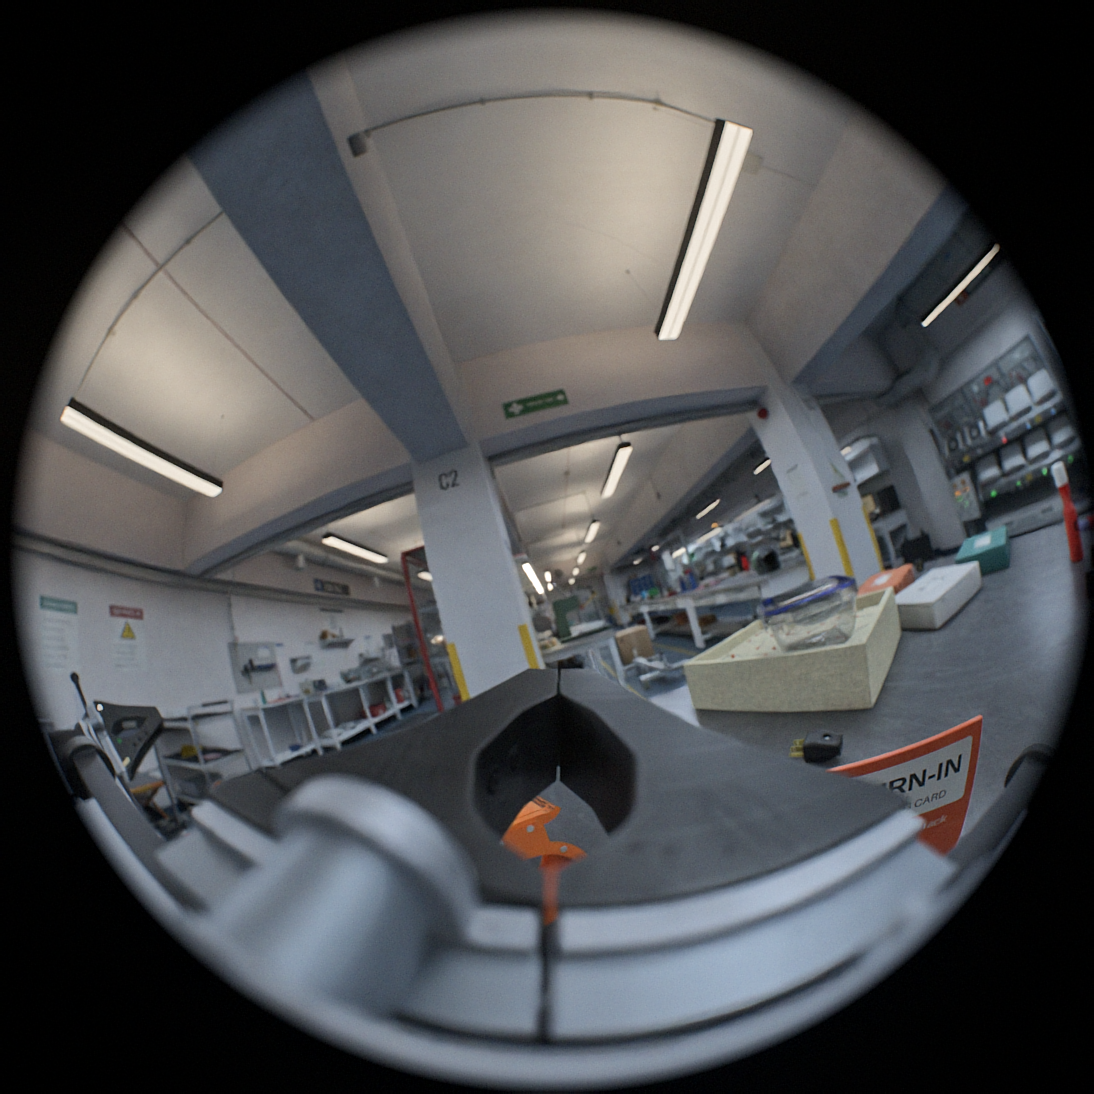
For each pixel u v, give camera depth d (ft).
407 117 1.645
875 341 8.556
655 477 20.480
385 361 4.154
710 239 3.409
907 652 1.007
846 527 6.898
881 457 11.200
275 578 12.248
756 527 23.973
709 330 8.105
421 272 4.866
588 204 4.151
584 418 7.747
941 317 4.732
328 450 7.456
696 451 14.562
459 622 6.608
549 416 7.478
